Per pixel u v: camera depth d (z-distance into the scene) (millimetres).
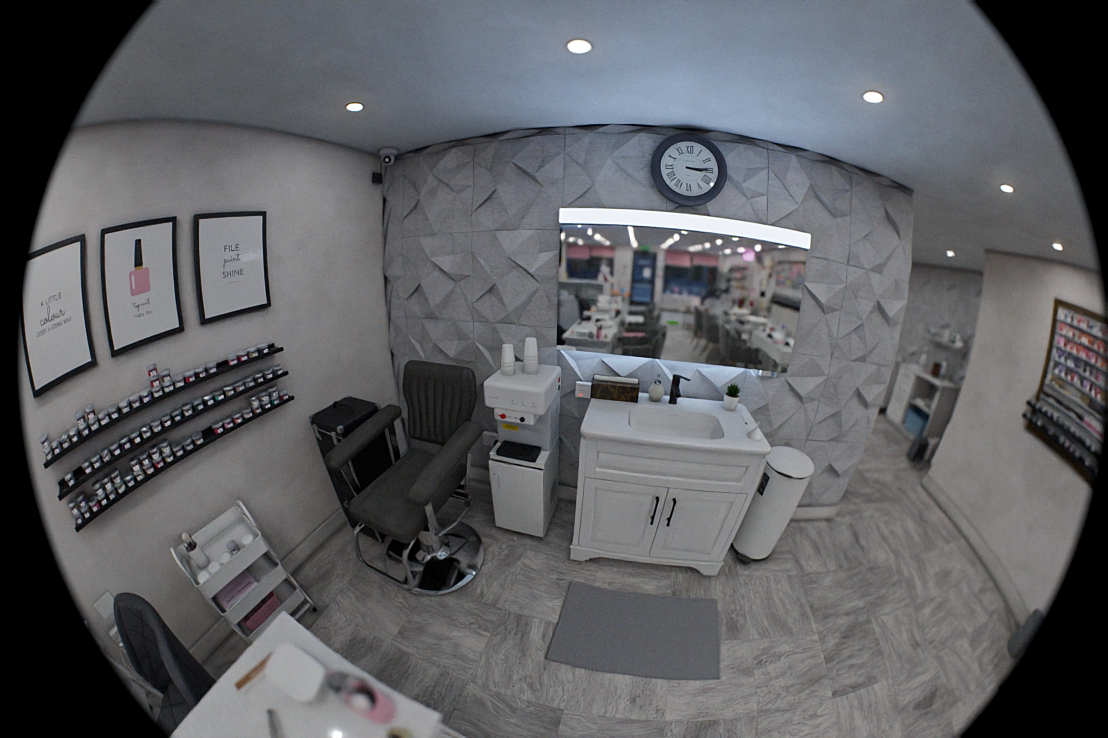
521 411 1459
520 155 1473
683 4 432
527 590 1363
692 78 796
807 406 1515
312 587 1088
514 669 938
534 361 1561
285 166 979
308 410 1382
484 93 1002
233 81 377
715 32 515
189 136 428
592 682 889
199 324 733
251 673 235
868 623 789
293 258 1183
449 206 1667
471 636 1074
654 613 1216
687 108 1037
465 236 1696
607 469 1348
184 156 449
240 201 807
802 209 1212
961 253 1339
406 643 968
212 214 676
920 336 2650
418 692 750
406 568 1046
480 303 1797
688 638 1055
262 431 1085
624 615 1219
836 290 1281
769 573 1339
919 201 1002
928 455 1904
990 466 821
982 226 693
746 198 1300
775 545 1530
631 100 1046
